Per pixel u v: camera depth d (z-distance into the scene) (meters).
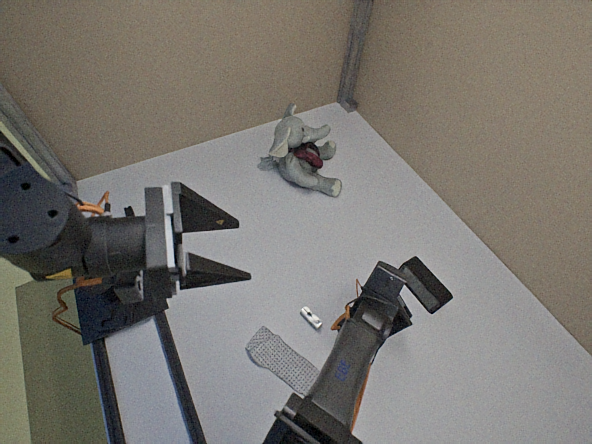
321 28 0.962
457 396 0.676
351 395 0.373
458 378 0.696
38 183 0.230
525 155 0.705
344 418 0.340
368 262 0.848
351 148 1.090
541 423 0.653
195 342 0.717
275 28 0.895
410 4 0.823
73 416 1.255
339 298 0.789
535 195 0.718
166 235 0.306
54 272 0.285
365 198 0.970
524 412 0.664
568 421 0.657
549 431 0.646
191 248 0.850
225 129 1.082
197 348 0.710
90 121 0.848
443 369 0.706
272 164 1.005
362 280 0.818
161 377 0.674
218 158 1.038
